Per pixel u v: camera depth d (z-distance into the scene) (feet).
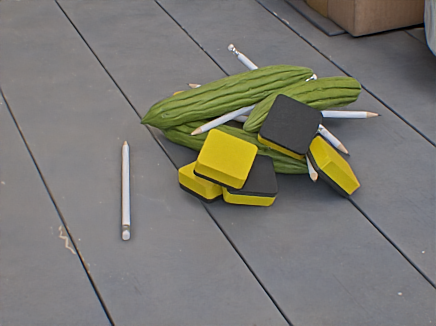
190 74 4.077
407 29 4.421
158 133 3.641
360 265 2.898
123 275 2.890
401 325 2.658
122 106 3.842
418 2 4.356
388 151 3.475
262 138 3.200
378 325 2.661
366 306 2.733
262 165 3.214
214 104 3.418
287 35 4.402
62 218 3.171
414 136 3.564
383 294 2.777
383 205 3.174
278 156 3.310
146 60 4.212
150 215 3.162
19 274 2.909
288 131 3.193
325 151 3.155
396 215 3.122
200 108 3.411
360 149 3.494
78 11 4.731
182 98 3.424
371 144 3.523
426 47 4.243
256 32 4.442
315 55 4.205
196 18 4.609
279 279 2.851
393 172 3.351
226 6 4.730
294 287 2.816
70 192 3.300
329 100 3.493
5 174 3.416
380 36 4.361
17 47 4.375
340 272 2.872
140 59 4.223
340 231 3.054
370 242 2.998
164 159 3.473
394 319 2.681
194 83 4.002
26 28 4.564
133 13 4.687
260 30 4.461
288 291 2.801
